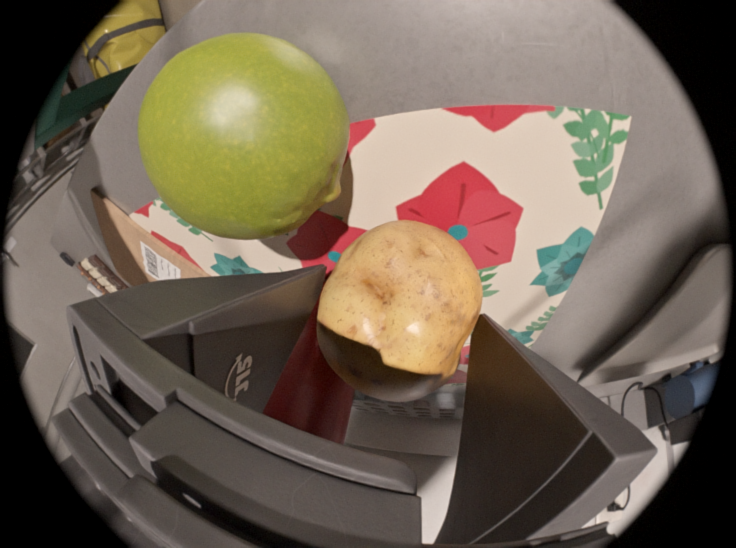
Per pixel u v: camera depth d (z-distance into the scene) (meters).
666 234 0.073
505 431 0.052
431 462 0.398
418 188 0.098
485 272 0.127
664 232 0.073
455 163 0.085
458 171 0.088
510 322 0.161
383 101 0.074
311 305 0.094
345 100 0.075
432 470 0.386
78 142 0.733
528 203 0.090
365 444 0.433
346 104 0.076
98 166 0.107
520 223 0.099
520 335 0.174
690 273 0.069
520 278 0.125
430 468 0.390
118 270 0.239
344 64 0.065
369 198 0.106
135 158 0.102
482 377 0.076
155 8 0.371
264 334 0.061
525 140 0.071
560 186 0.080
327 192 0.064
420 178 0.094
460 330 0.075
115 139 0.091
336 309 0.078
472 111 0.069
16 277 0.461
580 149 0.065
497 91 0.062
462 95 0.066
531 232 0.101
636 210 0.073
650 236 0.079
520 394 0.053
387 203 0.106
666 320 0.122
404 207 0.106
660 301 0.103
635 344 0.160
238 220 0.052
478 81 0.061
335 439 0.106
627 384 0.270
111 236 0.172
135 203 0.134
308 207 0.062
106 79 0.104
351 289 0.079
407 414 0.426
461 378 0.273
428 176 0.092
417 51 0.058
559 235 0.097
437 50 0.056
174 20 0.469
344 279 0.085
